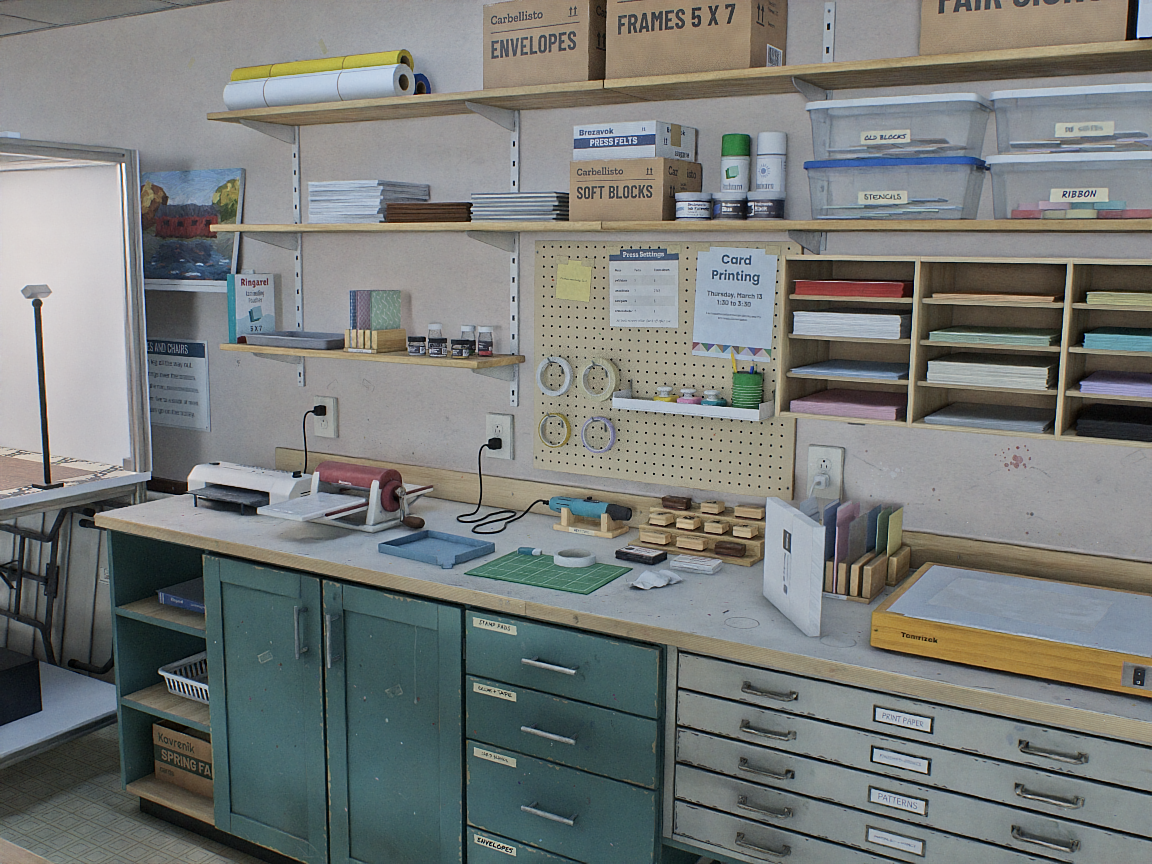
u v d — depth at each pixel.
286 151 3.342
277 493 2.960
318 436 3.419
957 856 1.888
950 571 2.228
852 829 1.981
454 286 3.084
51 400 3.534
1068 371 2.060
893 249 2.457
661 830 2.195
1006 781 1.830
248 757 2.781
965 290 2.383
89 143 3.804
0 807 3.161
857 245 2.497
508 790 2.355
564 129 2.844
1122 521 2.286
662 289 2.735
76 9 3.521
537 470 3.018
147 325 3.764
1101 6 1.982
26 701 3.227
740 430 2.677
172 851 2.946
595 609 2.199
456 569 2.466
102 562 3.926
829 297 2.259
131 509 2.998
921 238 2.423
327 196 2.974
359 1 3.131
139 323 3.246
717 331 2.674
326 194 2.975
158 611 2.976
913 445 2.489
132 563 3.041
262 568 2.657
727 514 2.683
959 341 2.125
